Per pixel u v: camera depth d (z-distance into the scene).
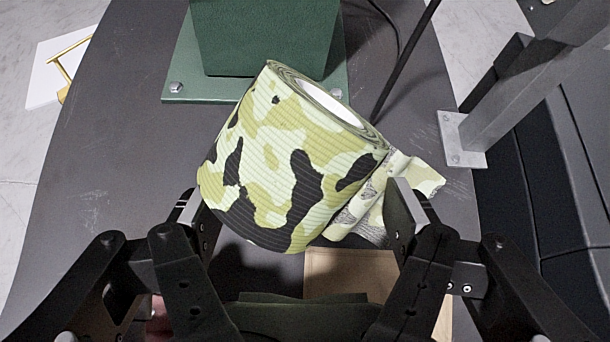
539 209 0.488
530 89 0.306
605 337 0.343
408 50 0.291
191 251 0.090
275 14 0.346
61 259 0.342
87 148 0.405
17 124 1.334
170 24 0.505
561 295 0.409
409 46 0.287
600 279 0.355
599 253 0.370
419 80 0.502
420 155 0.448
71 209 0.370
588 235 0.380
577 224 0.396
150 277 0.095
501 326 0.075
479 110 0.406
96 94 0.440
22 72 1.462
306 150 0.101
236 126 0.111
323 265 0.377
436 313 0.063
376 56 0.512
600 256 0.368
